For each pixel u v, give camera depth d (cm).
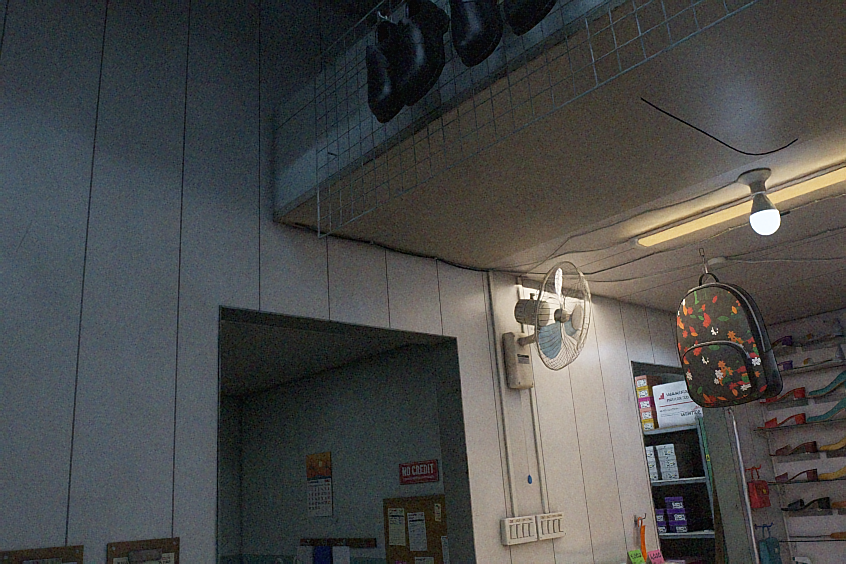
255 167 217.4
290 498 502.1
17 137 170.6
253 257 208.0
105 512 161.2
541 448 273.5
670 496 641.5
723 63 149.7
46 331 163.3
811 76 156.8
